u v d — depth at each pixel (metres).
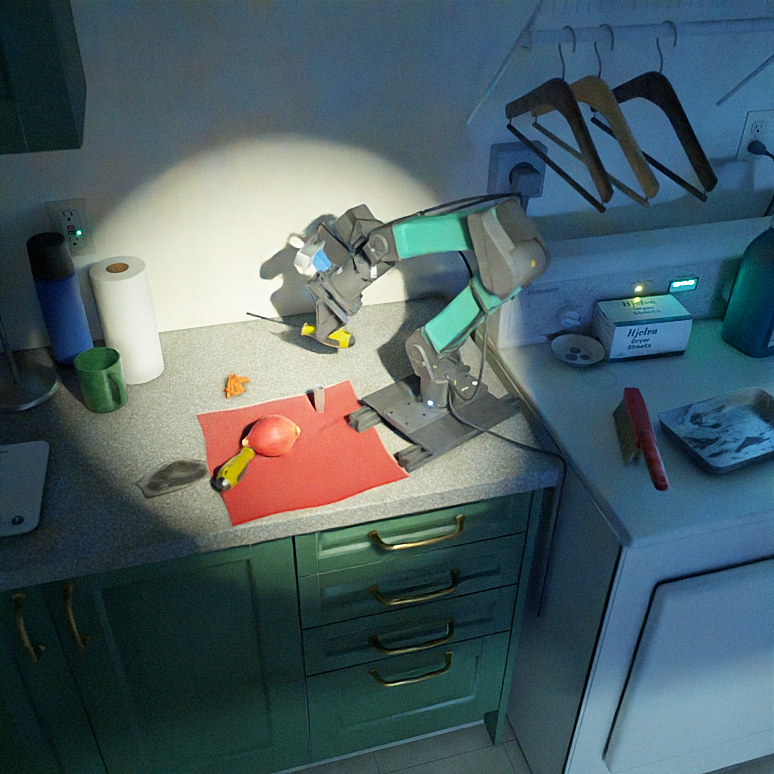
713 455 1.409
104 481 1.348
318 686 1.622
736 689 1.558
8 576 1.197
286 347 1.683
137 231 1.594
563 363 1.638
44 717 1.455
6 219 1.514
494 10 1.536
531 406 1.547
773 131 1.860
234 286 1.718
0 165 1.458
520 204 1.210
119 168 1.516
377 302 1.836
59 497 1.316
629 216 1.887
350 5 1.462
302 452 1.412
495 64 1.596
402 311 1.807
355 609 1.517
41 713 1.447
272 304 1.767
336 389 1.562
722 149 1.851
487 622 1.655
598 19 1.600
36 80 1.096
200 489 1.335
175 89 1.464
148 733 1.573
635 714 1.507
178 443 1.430
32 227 1.535
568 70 1.644
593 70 1.658
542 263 1.195
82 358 1.490
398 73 1.555
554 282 1.617
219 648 1.478
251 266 1.702
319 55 1.497
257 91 1.504
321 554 1.413
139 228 1.592
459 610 1.617
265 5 1.425
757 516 1.301
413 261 1.801
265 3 1.423
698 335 1.730
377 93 1.566
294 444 1.430
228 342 1.696
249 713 1.616
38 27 1.061
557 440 1.455
